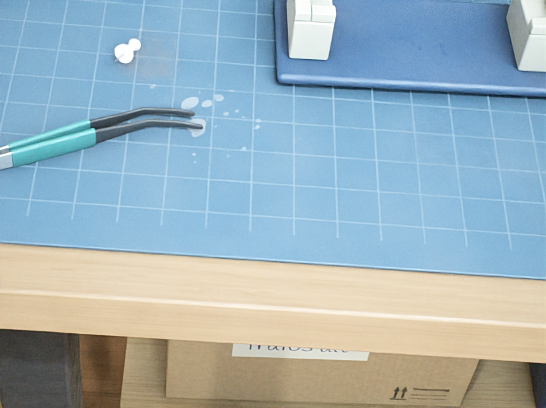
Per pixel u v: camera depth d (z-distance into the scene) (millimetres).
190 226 532
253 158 562
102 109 574
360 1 631
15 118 565
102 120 558
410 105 595
